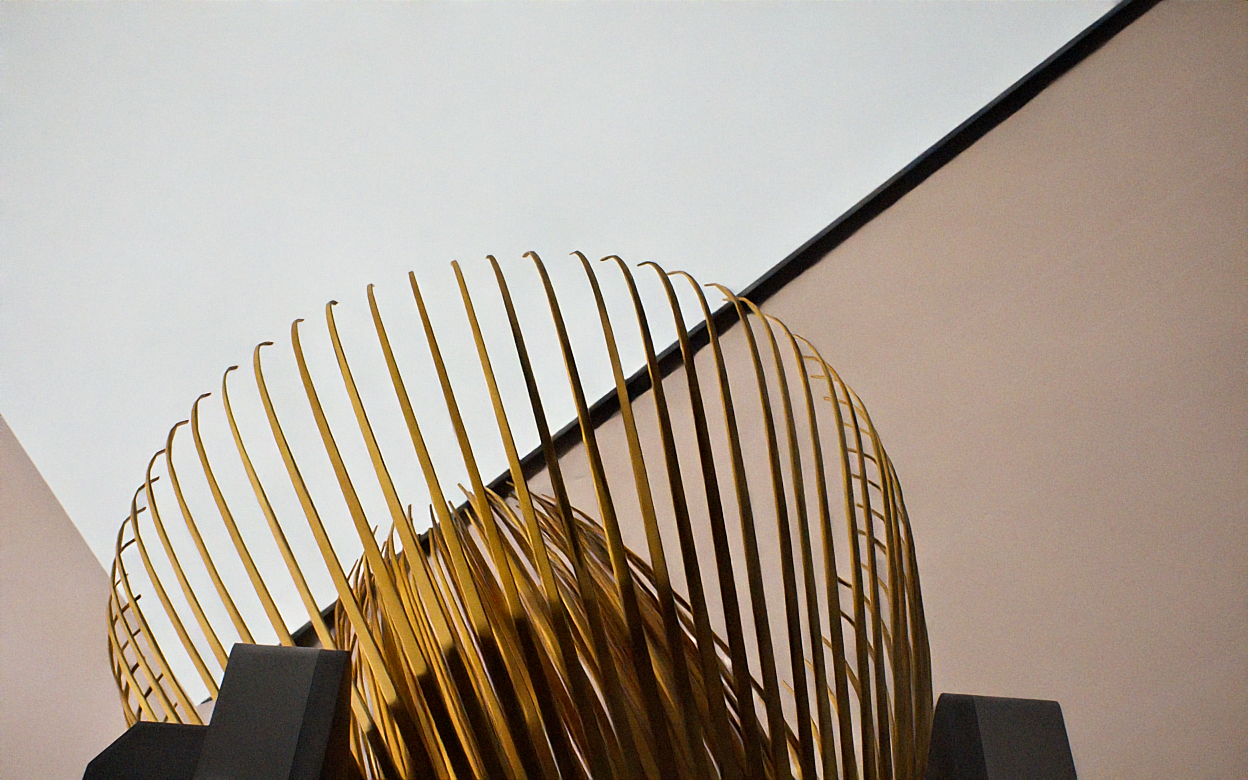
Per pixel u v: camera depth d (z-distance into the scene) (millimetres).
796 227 290
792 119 289
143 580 314
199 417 311
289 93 306
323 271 306
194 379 311
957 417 290
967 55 283
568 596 191
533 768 171
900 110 286
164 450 202
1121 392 285
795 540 296
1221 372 282
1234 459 282
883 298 292
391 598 179
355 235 304
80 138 314
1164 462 284
